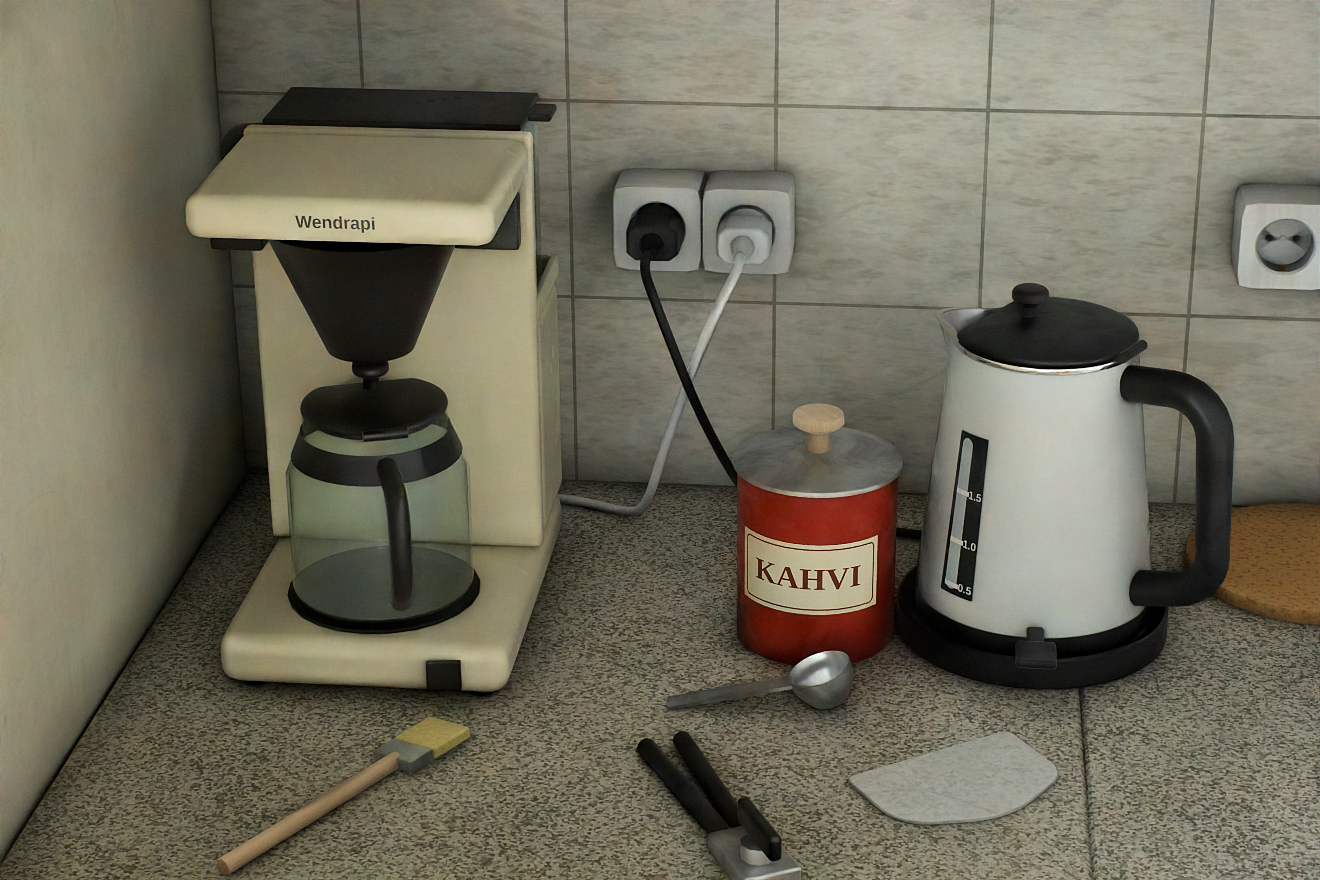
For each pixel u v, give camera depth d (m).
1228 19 1.814
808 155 1.885
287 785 1.597
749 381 1.959
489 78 1.889
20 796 1.560
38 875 1.508
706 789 1.576
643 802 1.576
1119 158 1.861
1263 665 1.729
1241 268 1.839
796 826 1.550
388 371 1.767
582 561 1.880
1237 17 1.812
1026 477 1.666
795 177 1.893
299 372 1.774
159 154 1.786
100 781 1.604
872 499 1.694
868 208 1.896
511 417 1.770
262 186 1.597
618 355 1.962
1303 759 1.617
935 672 1.723
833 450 1.721
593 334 1.958
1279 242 1.846
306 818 1.548
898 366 1.941
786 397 1.961
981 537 1.690
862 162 1.883
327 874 1.506
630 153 1.899
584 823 1.555
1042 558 1.679
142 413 1.769
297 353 1.769
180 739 1.650
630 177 1.882
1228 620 1.789
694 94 1.877
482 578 1.766
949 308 1.744
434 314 1.747
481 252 1.726
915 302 1.920
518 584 1.760
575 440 1.994
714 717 1.670
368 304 1.621
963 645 1.725
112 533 1.714
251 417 2.016
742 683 1.711
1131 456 1.686
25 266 1.535
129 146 1.720
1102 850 1.523
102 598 1.699
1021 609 1.691
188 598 1.831
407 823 1.556
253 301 1.978
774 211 1.860
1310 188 1.846
